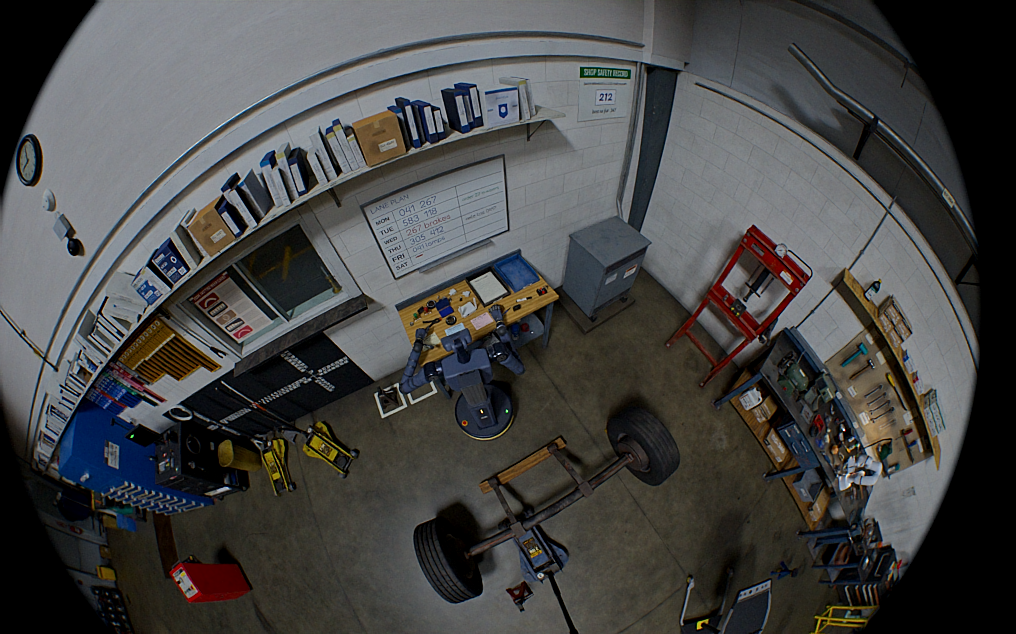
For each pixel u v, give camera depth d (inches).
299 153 41.60
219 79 23.60
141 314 32.09
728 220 80.05
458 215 77.88
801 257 54.43
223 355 65.32
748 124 52.40
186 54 14.83
